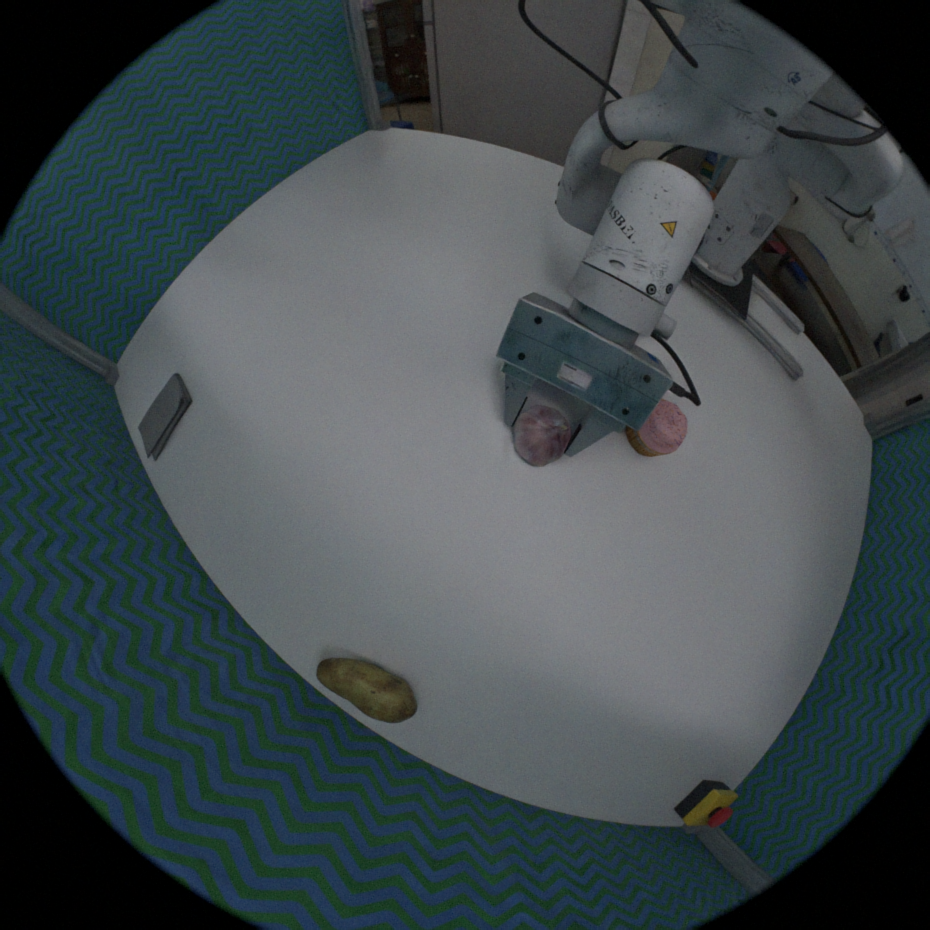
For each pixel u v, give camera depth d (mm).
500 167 441
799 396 342
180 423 328
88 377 267
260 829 62
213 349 354
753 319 348
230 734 129
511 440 323
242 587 284
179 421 329
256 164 372
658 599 285
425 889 65
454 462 318
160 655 137
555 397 333
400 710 222
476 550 299
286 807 97
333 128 436
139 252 279
